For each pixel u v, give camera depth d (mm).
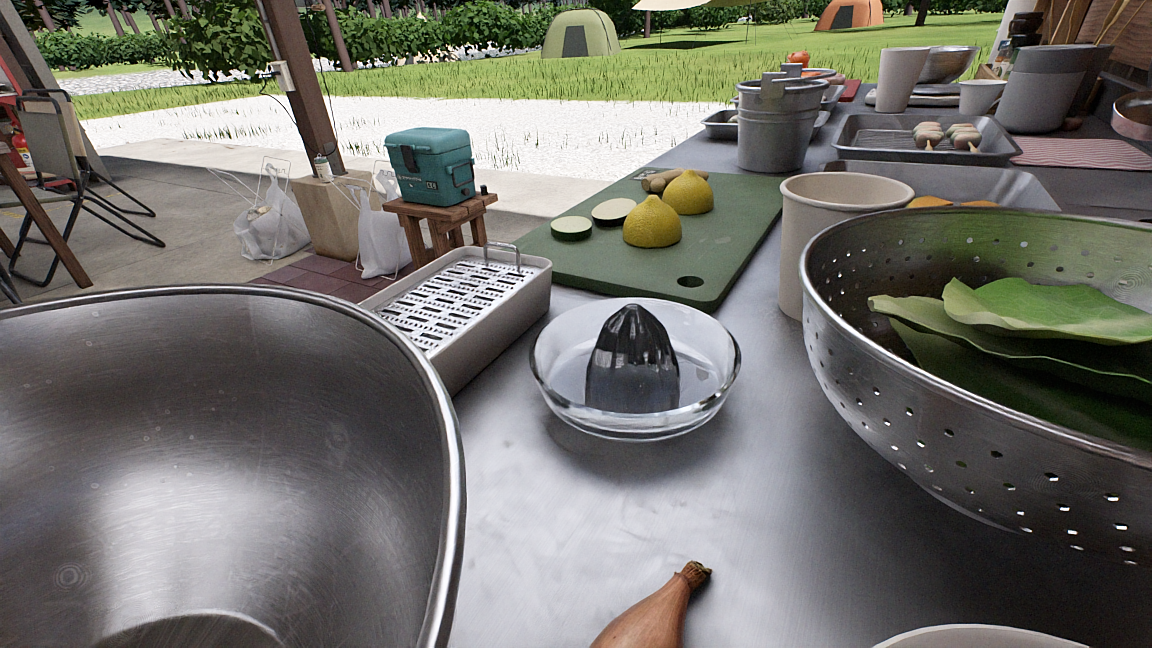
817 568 202
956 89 1049
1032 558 201
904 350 287
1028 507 153
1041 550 203
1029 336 176
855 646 176
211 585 198
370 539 183
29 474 196
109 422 205
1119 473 131
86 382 198
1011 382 228
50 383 194
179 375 205
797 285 346
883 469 243
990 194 527
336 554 188
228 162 5163
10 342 185
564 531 222
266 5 2190
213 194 4088
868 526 217
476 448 269
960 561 201
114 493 205
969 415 151
